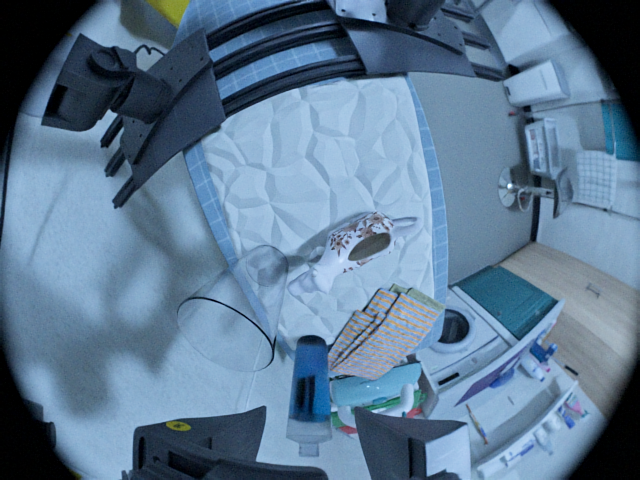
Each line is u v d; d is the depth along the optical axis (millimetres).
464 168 970
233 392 328
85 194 110
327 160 189
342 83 151
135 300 193
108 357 103
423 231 222
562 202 444
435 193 203
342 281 248
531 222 1118
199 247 424
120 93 55
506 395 538
